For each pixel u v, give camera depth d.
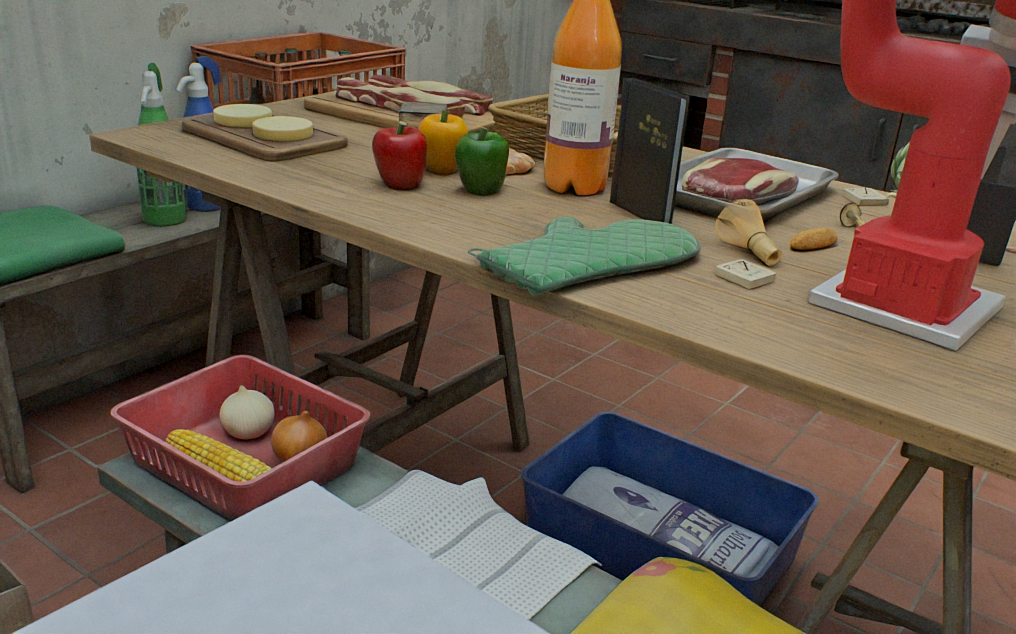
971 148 1.000
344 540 0.506
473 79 3.089
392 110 1.792
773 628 1.027
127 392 2.294
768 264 1.217
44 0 1.914
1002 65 0.975
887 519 0.994
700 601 1.038
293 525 0.515
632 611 1.010
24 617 1.518
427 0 2.801
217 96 2.318
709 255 1.241
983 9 2.825
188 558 0.486
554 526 1.805
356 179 1.457
